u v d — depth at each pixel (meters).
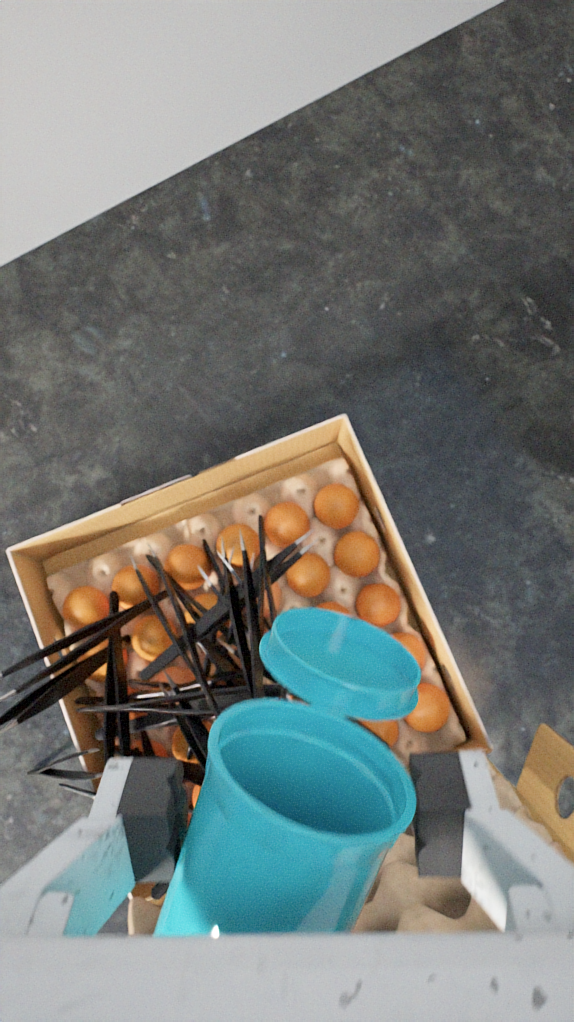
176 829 0.155
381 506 0.525
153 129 0.572
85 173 0.576
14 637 0.575
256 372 0.607
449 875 0.149
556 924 0.118
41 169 0.548
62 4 0.439
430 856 0.147
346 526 0.567
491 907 0.141
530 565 0.582
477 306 0.615
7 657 0.572
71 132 0.531
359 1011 0.101
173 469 0.595
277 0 0.523
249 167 0.635
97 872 0.141
